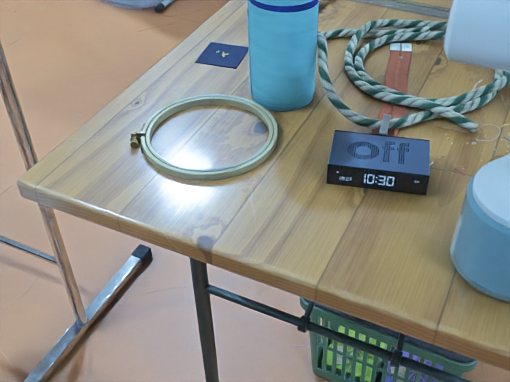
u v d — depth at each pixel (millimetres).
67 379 1370
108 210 655
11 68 2406
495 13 407
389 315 551
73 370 1387
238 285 1563
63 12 2773
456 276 576
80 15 2747
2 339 1454
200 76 856
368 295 562
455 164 700
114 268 1614
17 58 2465
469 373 1361
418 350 1108
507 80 794
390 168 655
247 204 657
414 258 594
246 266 600
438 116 763
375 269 585
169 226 634
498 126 754
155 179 691
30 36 2605
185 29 2625
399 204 652
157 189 678
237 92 823
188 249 626
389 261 592
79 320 1434
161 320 1486
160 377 1369
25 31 2641
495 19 408
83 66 2407
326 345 1266
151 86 839
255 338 1442
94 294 1550
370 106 792
